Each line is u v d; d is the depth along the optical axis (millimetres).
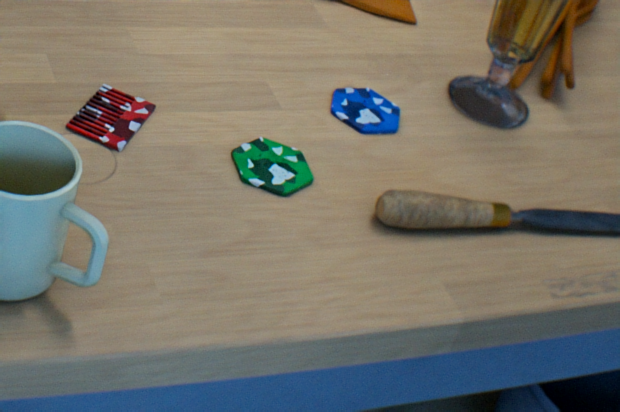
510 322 880
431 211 926
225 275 854
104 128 974
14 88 996
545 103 1139
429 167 1013
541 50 1183
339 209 942
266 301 839
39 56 1043
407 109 1083
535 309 883
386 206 922
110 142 952
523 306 882
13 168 822
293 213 928
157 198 912
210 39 1120
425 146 1039
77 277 778
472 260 918
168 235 879
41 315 787
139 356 777
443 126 1071
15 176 825
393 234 928
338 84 1097
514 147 1064
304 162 978
